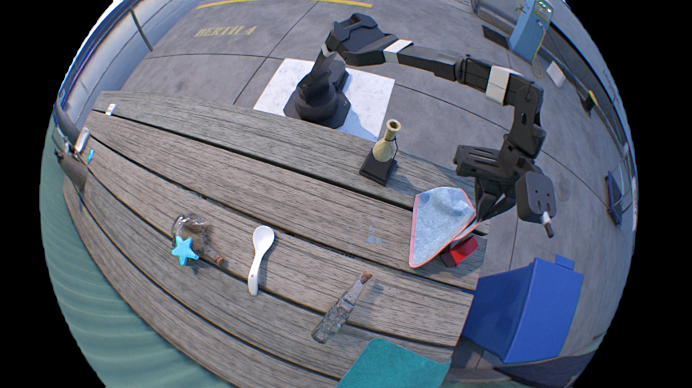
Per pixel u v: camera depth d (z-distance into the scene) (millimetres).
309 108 703
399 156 537
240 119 576
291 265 474
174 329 425
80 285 275
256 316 443
